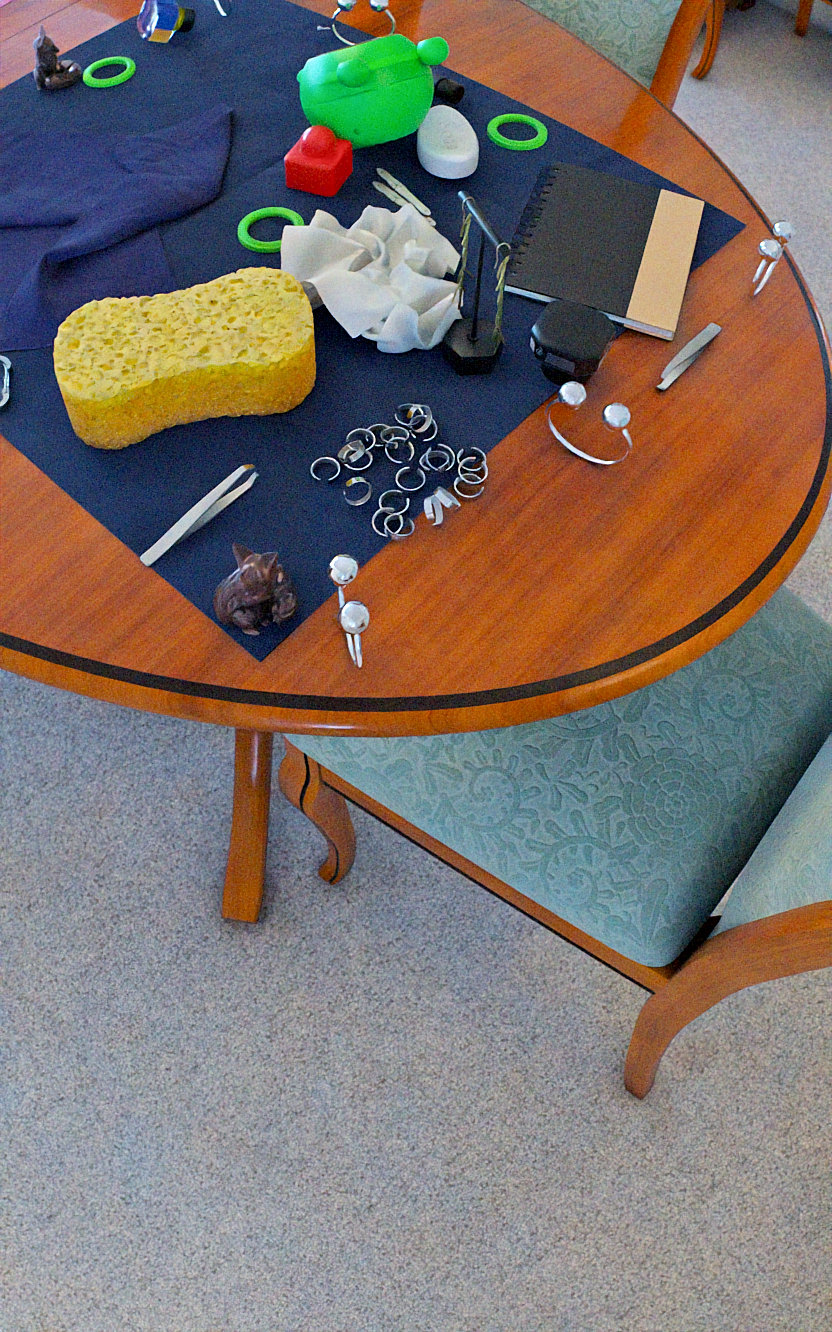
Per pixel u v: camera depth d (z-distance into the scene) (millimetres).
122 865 1410
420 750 967
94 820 1436
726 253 909
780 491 788
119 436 768
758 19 2481
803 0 2331
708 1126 1281
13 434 786
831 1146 1267
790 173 2139
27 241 887
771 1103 1294
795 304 884
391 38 859
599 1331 1157
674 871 922
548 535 760
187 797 1457
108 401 734
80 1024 1310
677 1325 1160
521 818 942
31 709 1505
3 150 953
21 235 891
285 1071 1299
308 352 776
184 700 700
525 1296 1178
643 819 931
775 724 982
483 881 1020
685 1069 1315
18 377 813
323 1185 1235
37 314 833
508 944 1385
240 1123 1266
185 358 748
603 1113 1288
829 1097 1297
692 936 941
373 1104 1285
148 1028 1314
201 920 1382
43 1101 1260
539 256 871
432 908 1403
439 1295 1176
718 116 2224
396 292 832
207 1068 1295
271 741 1358
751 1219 1224
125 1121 1257
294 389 784
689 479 789
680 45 1200
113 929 1370
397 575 741
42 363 820
